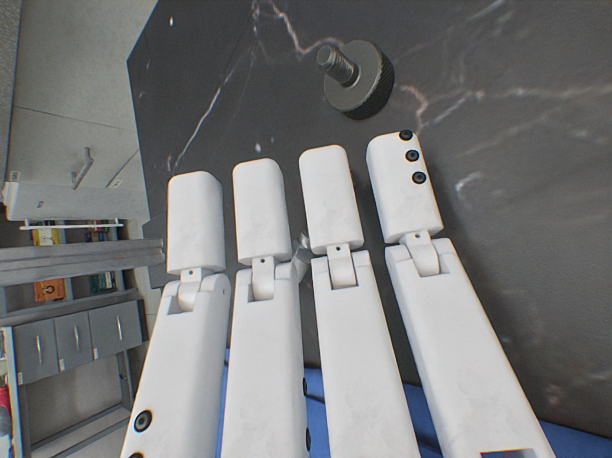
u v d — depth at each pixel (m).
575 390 0.075
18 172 0.673
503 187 0.083
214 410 0.058
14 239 2.296
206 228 0.073
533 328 0.080
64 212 1.093
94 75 0.427
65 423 2.295
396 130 0.103
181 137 0.210
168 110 0.221
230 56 0.165
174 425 0.051
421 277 0.059
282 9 0.136
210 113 0.182
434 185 0.095
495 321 0.086
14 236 2.300
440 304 0.055
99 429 2.445
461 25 0.087
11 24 0.309
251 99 0.155
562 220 0.075
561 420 0.077
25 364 1.841
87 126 0.550
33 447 2.095
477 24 0.085
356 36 0.111
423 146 0.097
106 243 0.187
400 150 0.070
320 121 0.125
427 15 0.094
